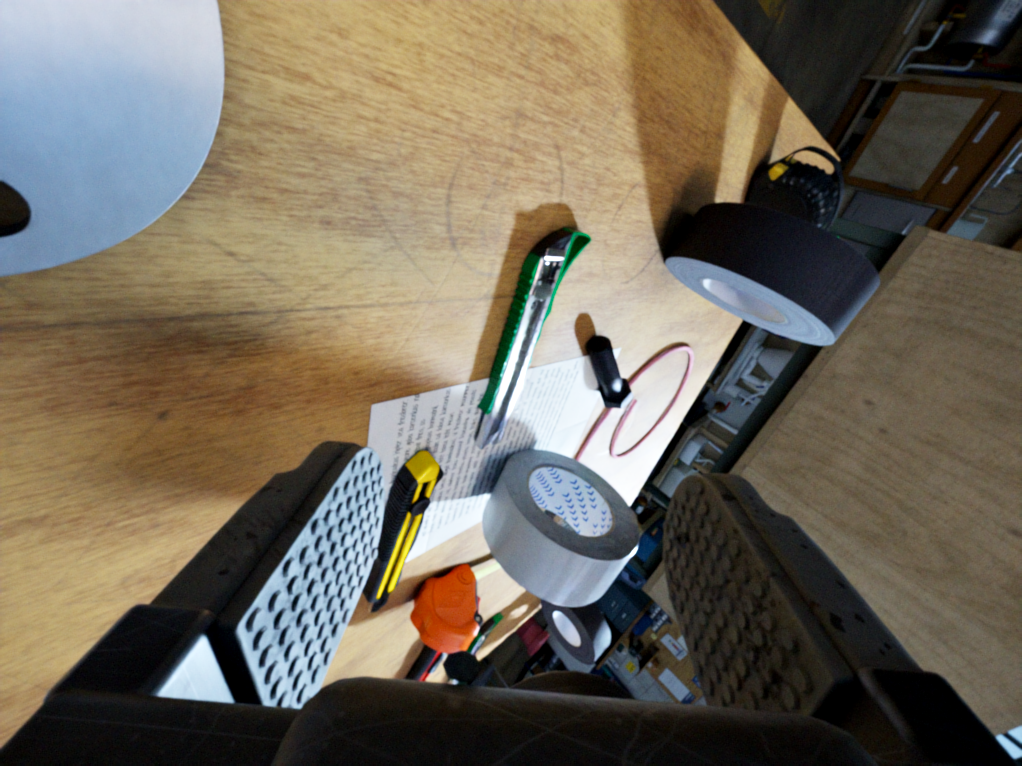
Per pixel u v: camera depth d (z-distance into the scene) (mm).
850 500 1265
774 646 60
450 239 183
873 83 2500
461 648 343
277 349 157
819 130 2541
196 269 126
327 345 171
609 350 318
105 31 85
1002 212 2527
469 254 195
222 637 51
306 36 113
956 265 1010
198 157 105
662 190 278
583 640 698
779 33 1657
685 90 236
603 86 194
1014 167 2461
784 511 1412
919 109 2342
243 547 60
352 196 145
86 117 89
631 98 211
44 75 83
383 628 365
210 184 117
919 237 1047
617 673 5939
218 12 94
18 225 95
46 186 91
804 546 69
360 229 153
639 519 5037
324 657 77
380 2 120
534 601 745
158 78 93
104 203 98
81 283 110
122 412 134
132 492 150
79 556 150
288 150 125
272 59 111
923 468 1126
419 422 239
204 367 143
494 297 224
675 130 251
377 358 192
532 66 164
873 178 2536
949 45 2364
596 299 299
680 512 96
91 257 109
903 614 1221
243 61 108
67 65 84
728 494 81
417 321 196
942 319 1046
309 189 135
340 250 152
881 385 1159
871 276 248
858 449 1226
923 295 1063
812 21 1778
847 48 2164
